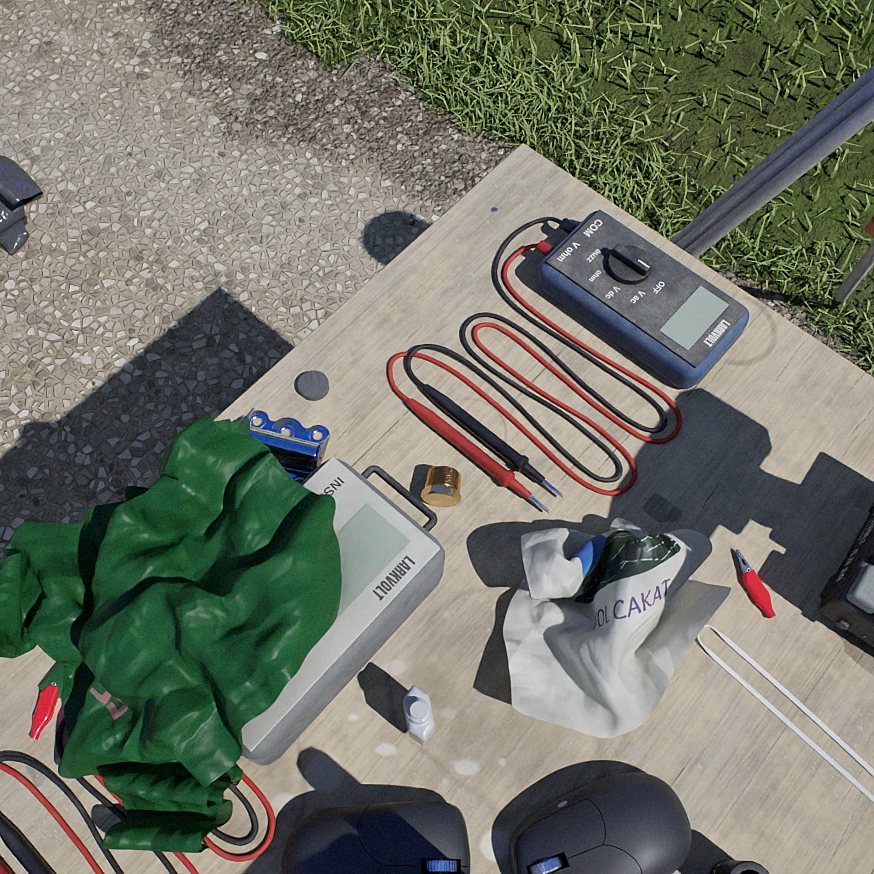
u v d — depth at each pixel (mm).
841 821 596
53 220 1778
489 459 689
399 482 693
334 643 570
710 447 709
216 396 1619
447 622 648
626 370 733
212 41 1988
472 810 596
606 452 704
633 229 798
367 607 580
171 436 1585
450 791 600
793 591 661
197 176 1829
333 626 575
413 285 769
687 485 695
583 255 740
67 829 584
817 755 613
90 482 1546
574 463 699
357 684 629
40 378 1629
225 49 1975
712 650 642
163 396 1617
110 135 1871
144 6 2031
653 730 619
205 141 1868
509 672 634
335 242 1765
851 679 635
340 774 604
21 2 2031
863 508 689
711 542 676
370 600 582
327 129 1886
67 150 1853
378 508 609
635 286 728
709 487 695
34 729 607
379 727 617
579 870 548
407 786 601
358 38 1999
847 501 692
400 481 693
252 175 1832
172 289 1714
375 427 712
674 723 621
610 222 755
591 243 745
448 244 788
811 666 638
